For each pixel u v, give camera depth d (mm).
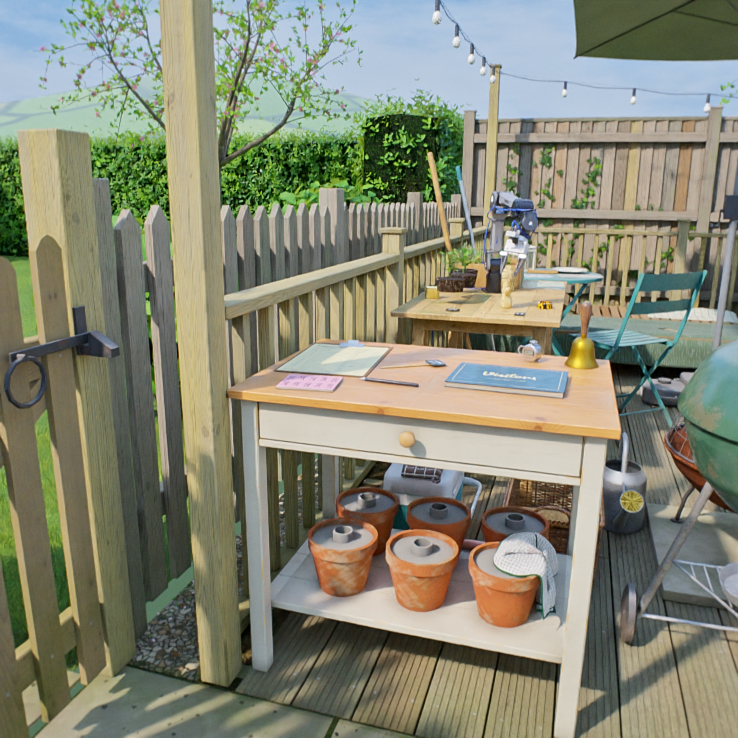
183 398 1388
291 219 2458
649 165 5387
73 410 1371
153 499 1760
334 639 1728
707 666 1634
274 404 1421
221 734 1409
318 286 1881
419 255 3157
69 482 1376
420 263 3296
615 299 5719
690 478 1971
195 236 1291
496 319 2308
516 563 1489
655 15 3678
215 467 1409
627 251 5275
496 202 2749
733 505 1338
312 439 1414
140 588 1705
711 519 2322
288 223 2444
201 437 1398
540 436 1268
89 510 1462
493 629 1492
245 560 1677
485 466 1319
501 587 1444
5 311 1182
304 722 1446
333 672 1609
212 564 1470
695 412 1318
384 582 1673
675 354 4135
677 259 5161
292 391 1410
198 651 1670
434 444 1335
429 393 1407
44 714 1363
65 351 1335
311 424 1406
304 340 1917
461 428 1311
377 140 6049
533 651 1420
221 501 1443
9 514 2318
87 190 1356
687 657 1664
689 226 5394
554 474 1284
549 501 2299
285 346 1792
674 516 2344
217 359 1377
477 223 5905
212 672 1547
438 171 6094
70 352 1349
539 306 2507
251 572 1540
